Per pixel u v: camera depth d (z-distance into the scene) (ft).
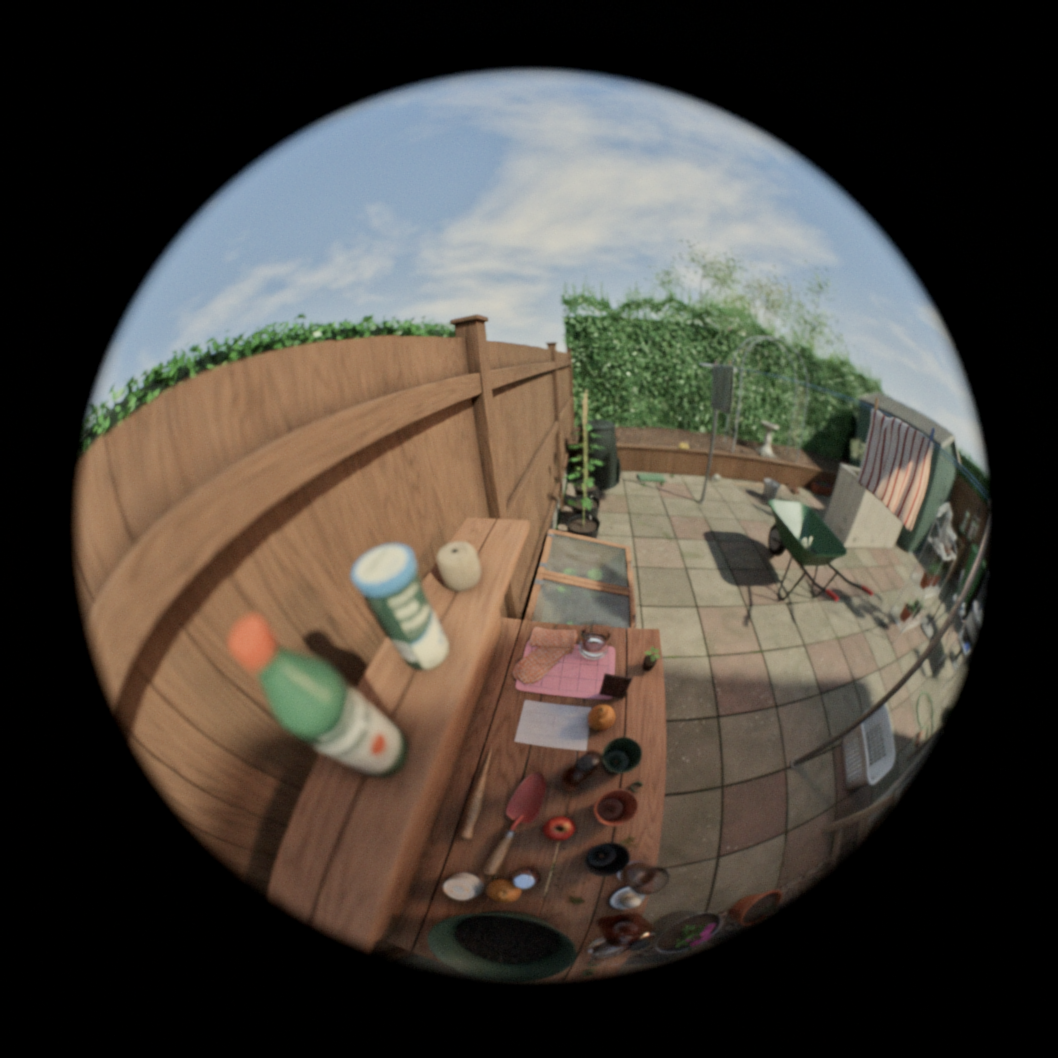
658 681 2.267
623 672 2.415
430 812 1.247
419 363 1.912
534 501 6.492
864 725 1.767
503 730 2.025
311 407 1.067
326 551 1.267
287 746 0.757
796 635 4.812
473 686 2.190
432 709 1.070
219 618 0.607
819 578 6.096
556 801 1.454
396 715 1.027
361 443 1.333
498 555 2.008
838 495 7.274
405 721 1.006
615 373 13.656
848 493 6.582
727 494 11.175
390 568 1.014
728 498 10.861
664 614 6.331
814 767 1.969
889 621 3.470
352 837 0.458
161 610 0.288
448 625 1.500
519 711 2.179
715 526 9.187
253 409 0.738
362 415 1.305
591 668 2.488
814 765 2.008
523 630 2.966
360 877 0.282
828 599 5.329
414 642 1.136
